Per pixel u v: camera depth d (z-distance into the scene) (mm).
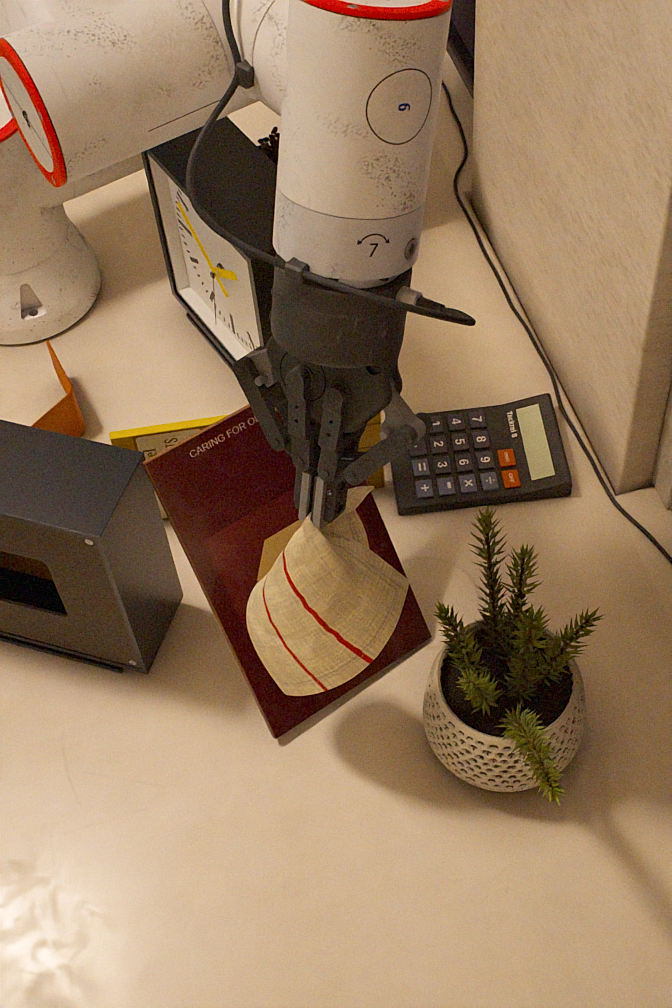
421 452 1180
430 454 1181
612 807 996
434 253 1341
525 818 994
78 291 1294
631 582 1107
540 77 1094
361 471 794
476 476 1165
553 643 985
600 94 979
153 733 1050
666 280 971
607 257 1048
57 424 1192
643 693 1048
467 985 926
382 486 1175
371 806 1006
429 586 1115
